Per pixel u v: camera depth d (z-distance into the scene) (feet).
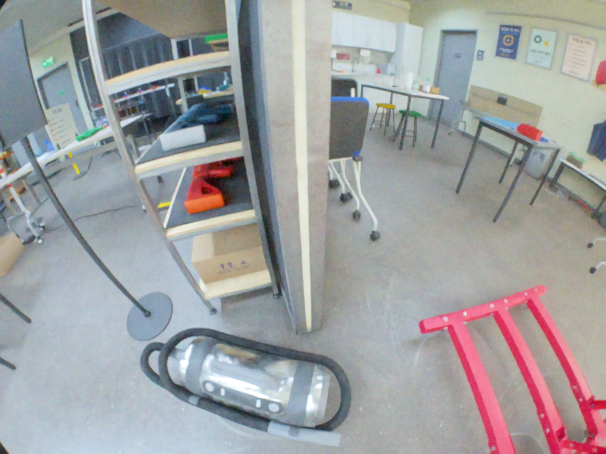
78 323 2.414
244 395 1.531
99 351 2.166
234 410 1.598
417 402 2.000
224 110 2.645
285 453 1.617
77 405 1.432
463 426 1.656
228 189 2.553
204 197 2.130
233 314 2.987
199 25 2.251
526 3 4.548
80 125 9.082
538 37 5.027
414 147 8.770
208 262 2.640
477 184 6.322
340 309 3.094
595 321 2.142
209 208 2.209
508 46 6.695
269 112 0.996
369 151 8.066
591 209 5.306
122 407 1.666
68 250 3.754
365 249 4.051
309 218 1.527
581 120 4.843
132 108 8.444
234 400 1.528
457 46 9.804
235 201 2.342
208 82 11.188
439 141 9.899
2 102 0.564
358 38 11.369
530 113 6.889
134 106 8.435
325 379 1.737
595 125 4.269
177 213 2.179
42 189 7.231
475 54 8.721
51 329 2.149
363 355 2.541
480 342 2.482
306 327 2.674
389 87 7.612
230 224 2.148
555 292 2.894
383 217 4.818
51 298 2.628
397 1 10.733
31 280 2.817
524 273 3.373
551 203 5.653
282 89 0.944
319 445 1.697
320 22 0.779
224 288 2.822
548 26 4.290
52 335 2.074
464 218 4.818
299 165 1.251
